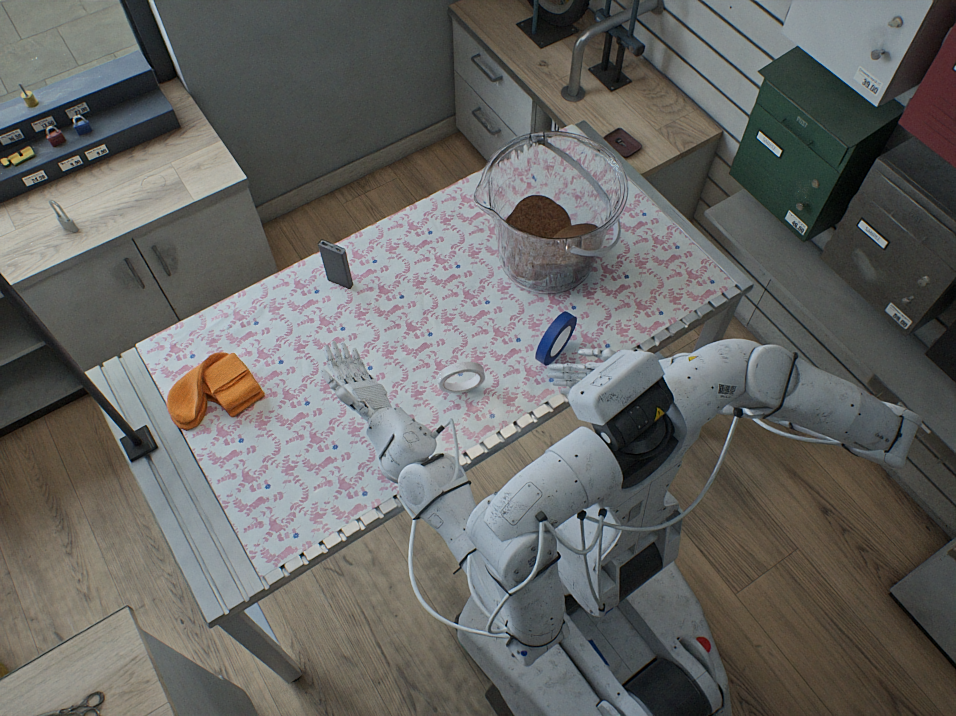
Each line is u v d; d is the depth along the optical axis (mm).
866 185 1871
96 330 2413
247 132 2690
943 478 2324
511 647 1347
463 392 1792
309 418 1762
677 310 1900
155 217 2215
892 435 1301
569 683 1862
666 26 2402
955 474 2290
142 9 2279
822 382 1256
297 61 2594
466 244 2000
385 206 3073
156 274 2382
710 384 1217
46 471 2537
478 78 2794
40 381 2584
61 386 2575
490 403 1779
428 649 2264
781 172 2085
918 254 1839
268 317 1895
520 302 1913
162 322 2546
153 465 1722
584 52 2583
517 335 1867
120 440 1726
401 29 2734
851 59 1742
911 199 1778
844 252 2032
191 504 1666
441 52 2912
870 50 1692
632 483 1242
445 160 3190
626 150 2365
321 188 3065
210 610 1558
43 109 2229
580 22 2656
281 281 1946
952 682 2215
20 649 2268
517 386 1800
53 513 2468
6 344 2363
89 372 1823
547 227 1919
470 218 2042
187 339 1865
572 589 1588
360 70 2765
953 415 2044
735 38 2191
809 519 2448
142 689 1351
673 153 2362
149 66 2315
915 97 1655
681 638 1863
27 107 2233
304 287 1937
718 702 1793
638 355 1161
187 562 1605
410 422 1465
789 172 2061
